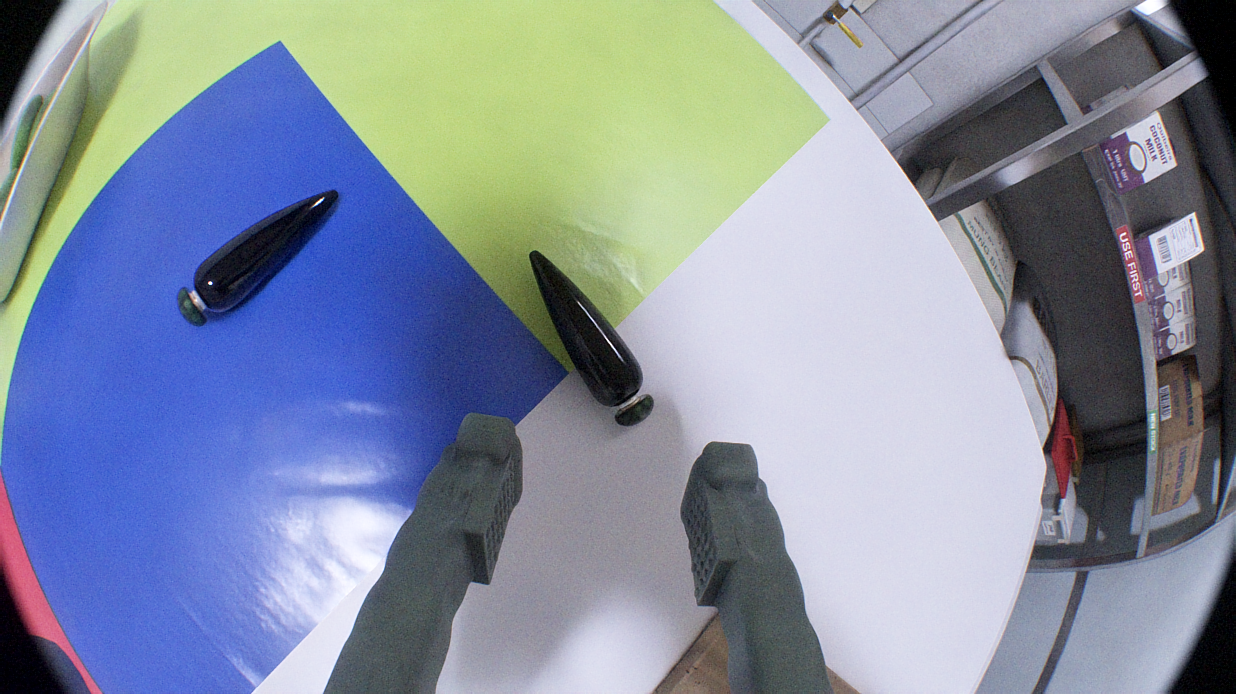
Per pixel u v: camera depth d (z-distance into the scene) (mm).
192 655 99
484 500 104
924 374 301
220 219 148
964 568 287
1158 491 404
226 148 153
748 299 245
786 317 253
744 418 227
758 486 122
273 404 147
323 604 136
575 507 186
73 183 97
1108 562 530
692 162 252
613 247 219
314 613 134
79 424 95
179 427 126
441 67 205
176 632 99
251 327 148
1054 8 352
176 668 90
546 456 186
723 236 248
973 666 281
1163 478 384
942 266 352
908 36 691
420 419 169
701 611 195
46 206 78
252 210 156
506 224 200
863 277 292
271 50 168
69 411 91
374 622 69
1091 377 797
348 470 154
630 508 194
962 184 487
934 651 257
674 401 214
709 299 234
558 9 245
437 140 196
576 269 209
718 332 232
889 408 275
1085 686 328
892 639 240
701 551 109
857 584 235
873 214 318
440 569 85
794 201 280
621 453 198
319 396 155
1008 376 379
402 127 191
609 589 182
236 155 155
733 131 273
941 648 261
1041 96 540
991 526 316
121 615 80
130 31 109
